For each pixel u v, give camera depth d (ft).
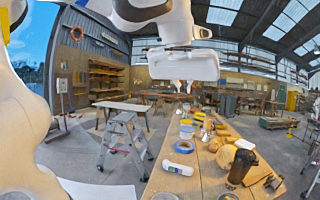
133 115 4.387
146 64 25.400
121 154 5.172
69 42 9.733
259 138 6.636
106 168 3.930
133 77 25.604
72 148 4.600
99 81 15.815
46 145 3.788
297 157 2.263
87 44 12.813
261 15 9.486
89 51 13.529
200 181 1.075
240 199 0.641
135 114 4.638
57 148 4.056
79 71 11.589
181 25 0.634
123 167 4.224
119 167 4.176
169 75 0.973
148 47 22.796
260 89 19.673
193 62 0.813
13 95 0.187
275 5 5.707
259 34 14.407
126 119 3.826
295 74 16.048
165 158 1.563
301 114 11.769
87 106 13.640
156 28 20.679
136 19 0.523
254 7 9.164
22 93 0.266
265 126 8.130
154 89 22.660
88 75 13.343
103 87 16.948
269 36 13.468
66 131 5.783
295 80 15.607
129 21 0.531
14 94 0.197
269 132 7.365
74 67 10.739
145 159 5.019
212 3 11.940
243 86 20.667
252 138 6.853
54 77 8.103
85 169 3.480
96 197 0.809
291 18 4.896
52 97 8.055
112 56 19.316
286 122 7.051
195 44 22.630
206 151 1.745
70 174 2.838
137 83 25.546
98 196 0.836
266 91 19.296
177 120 3.476
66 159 3.593
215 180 1.050
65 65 9.349
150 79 24.812
